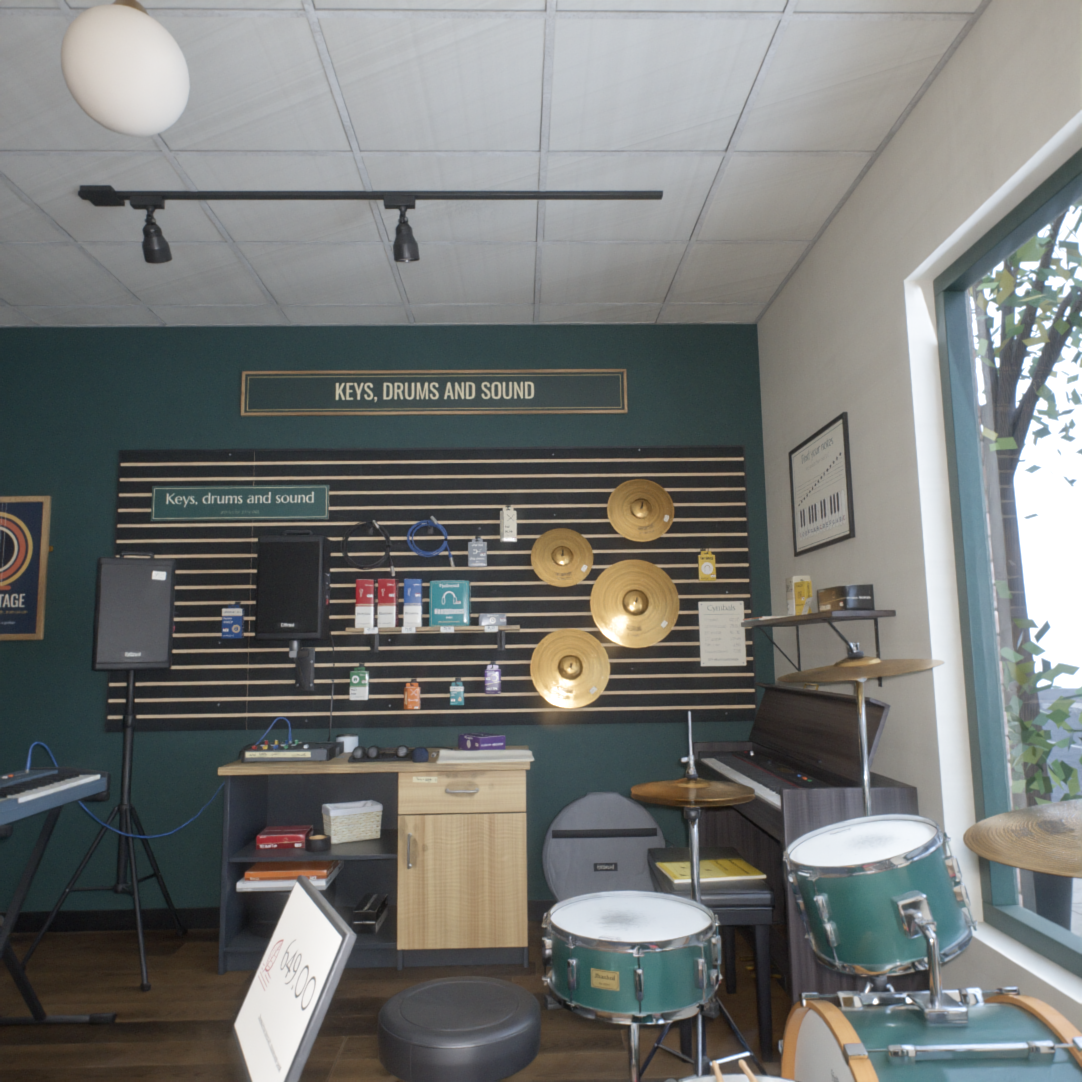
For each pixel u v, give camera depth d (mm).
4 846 3919
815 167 2939
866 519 3007
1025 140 2046
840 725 2947
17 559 4083
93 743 3989
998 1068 1403
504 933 3344
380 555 4121
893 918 1620
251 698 4030
